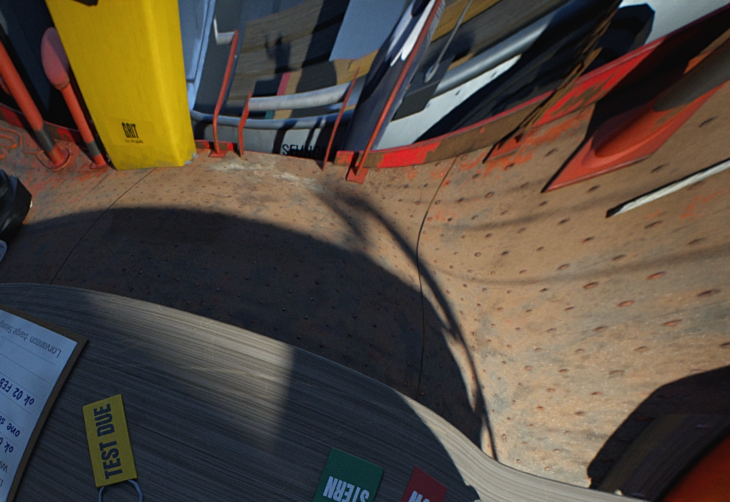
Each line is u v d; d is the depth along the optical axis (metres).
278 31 1.896
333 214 1.127
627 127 0.925
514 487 0.232
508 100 1.075
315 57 1.812
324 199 1.143
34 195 1.560
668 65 0.964
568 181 0.956
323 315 1.100
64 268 1.330
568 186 0.962
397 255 1.055
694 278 0.882
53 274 1.339
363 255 1.089
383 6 1.496
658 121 0.911
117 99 1.069
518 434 0.884
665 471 0.812
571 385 0.877
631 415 0.851
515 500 0.231
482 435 0.921
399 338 1.041
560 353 0.893
